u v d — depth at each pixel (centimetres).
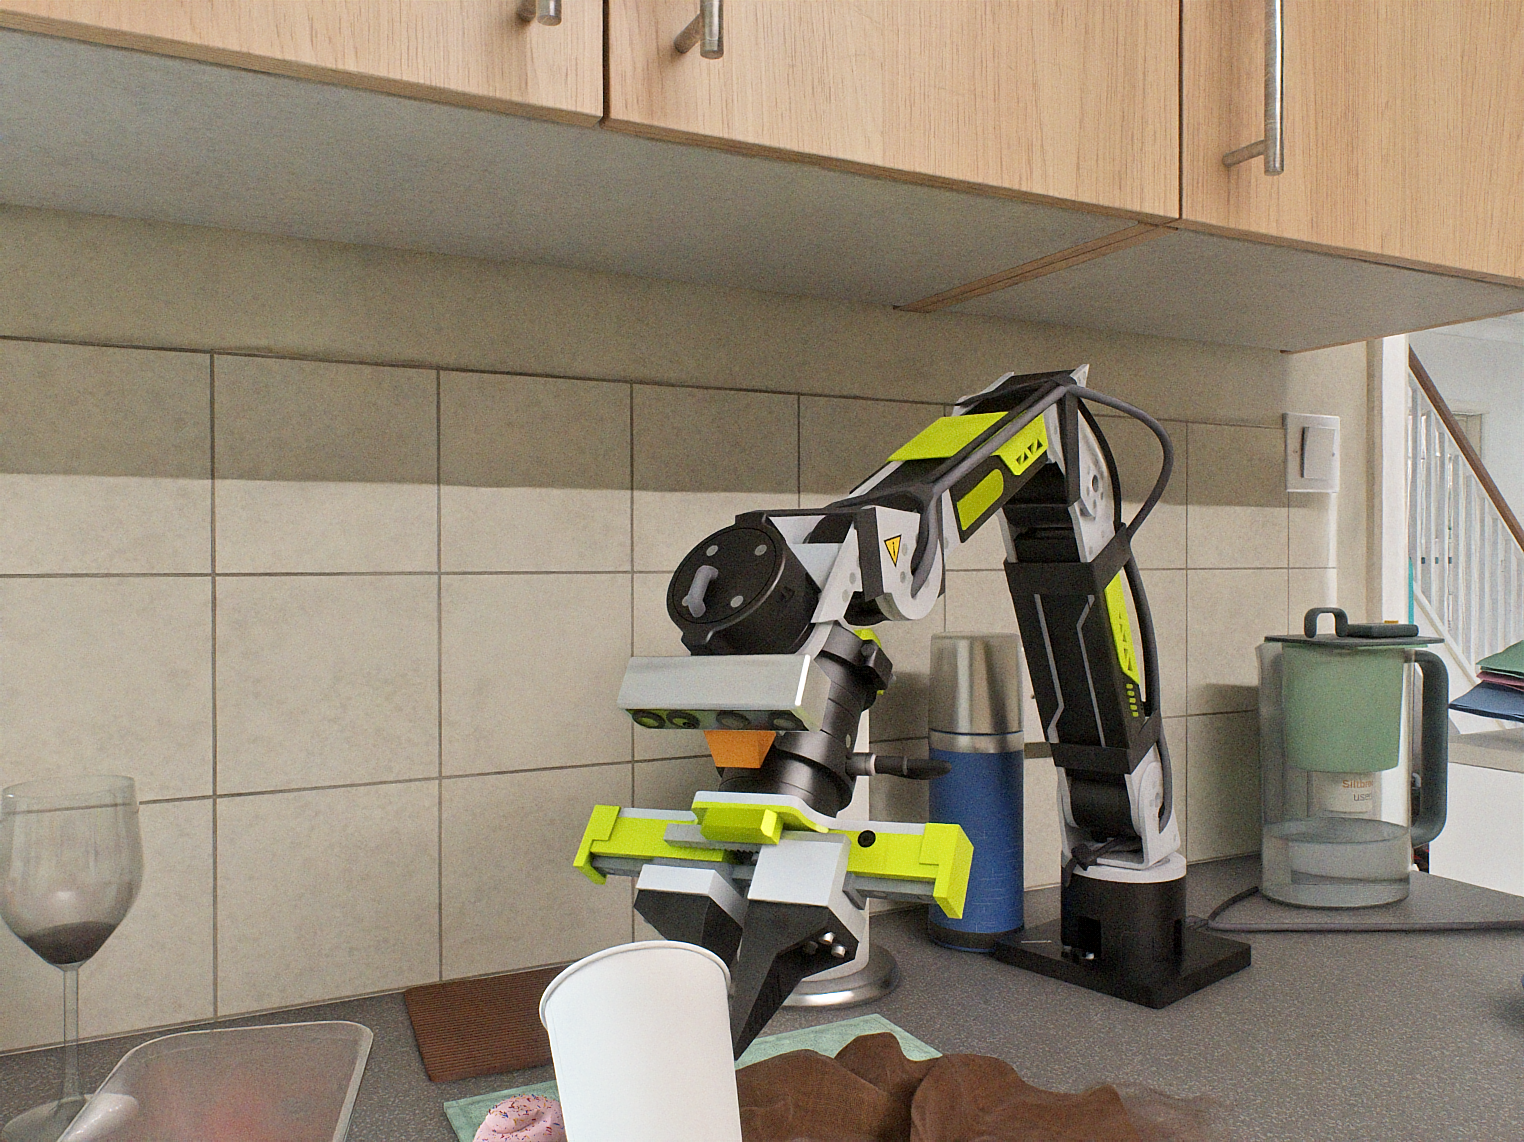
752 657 49.6
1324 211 84.7
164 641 79.5
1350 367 134.3
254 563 82.0
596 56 60.0
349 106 58.5
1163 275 93.5
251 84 55.8
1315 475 129.8
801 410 101.5
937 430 73.5
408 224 79.0
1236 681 125.5
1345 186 85.7
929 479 61.5
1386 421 134.8
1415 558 439.9
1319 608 109.8
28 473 75.9
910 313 107.2
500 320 90.3
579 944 92.8
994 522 110.9
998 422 66.2
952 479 61.9
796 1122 64.4
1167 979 84.5
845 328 104.1
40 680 76.3
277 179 69.7
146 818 79.1
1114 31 75.7
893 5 68.1
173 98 57.5
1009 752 95.2
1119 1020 80.9
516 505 90.3
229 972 81.4
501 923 90.0
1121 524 83.6
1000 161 71.6
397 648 86.4
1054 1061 74.3
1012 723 95.3
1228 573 124.9
